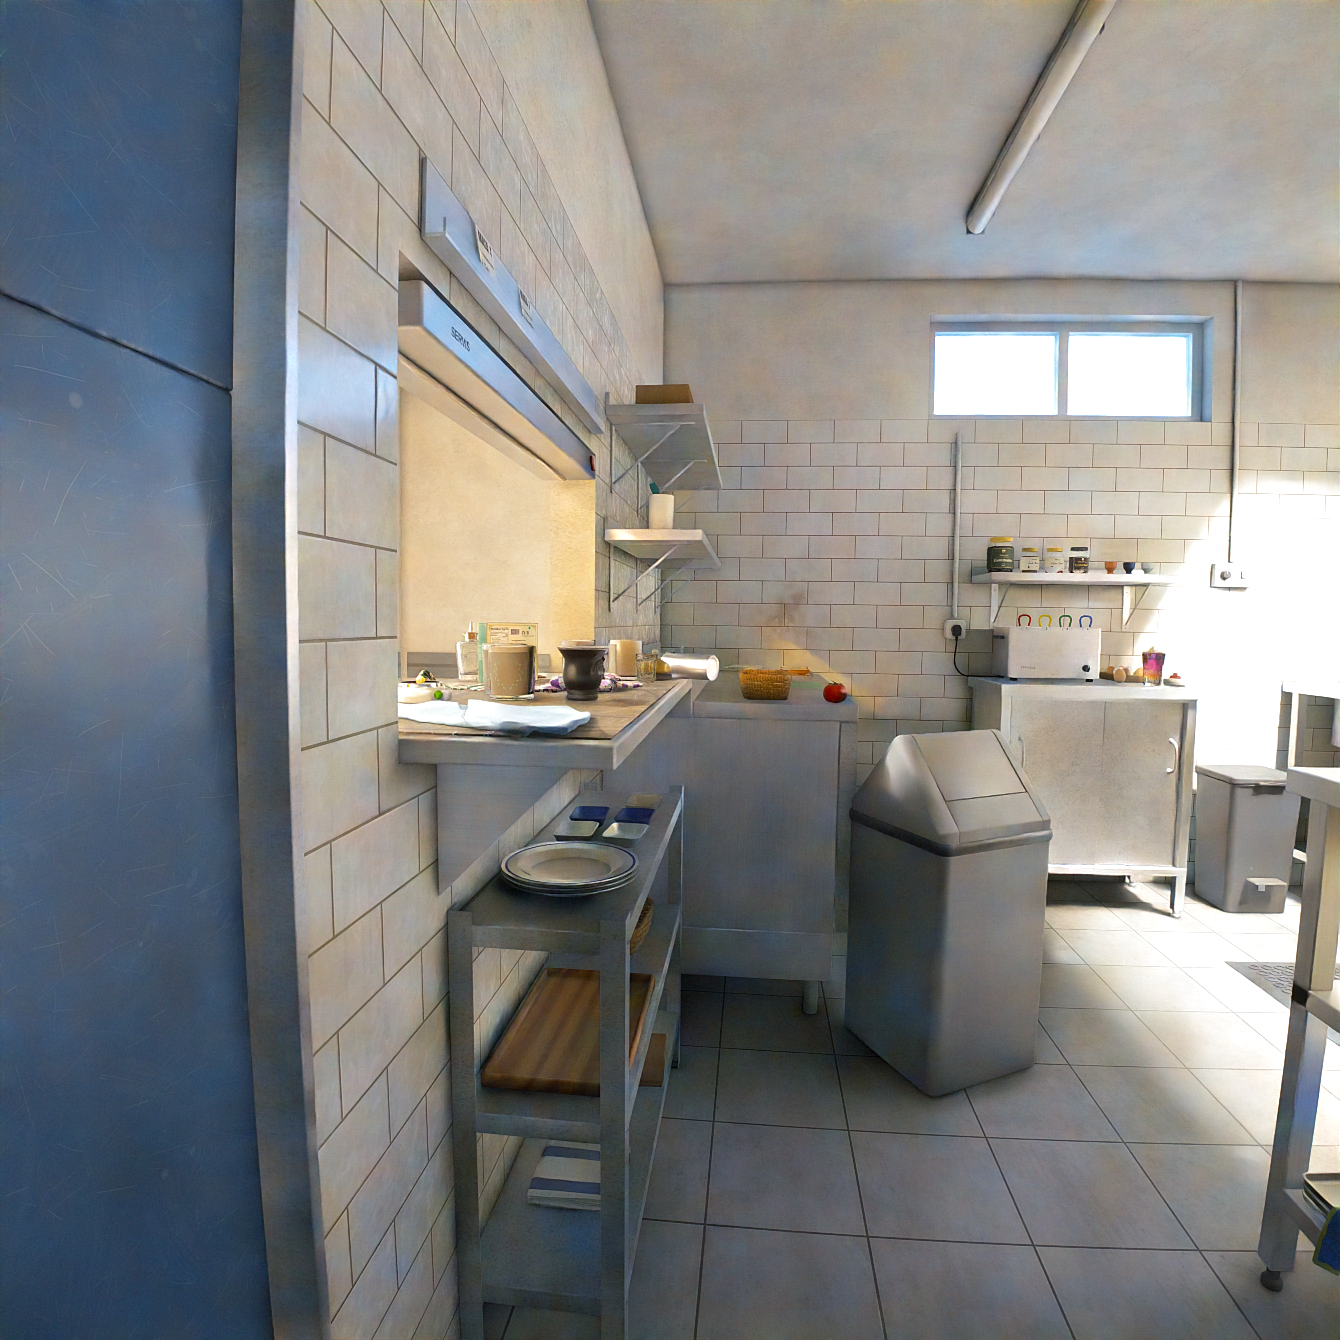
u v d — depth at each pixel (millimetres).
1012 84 1940
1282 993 2185
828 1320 1150
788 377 3232
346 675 762
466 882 1099
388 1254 850
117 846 523
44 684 464
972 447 3172
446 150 961
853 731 2024
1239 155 2179
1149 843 2818
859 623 3266
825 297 3195
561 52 1497
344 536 752
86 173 475
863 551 3245
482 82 1075
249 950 678
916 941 1757
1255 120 2012
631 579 2546
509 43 1183
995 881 1737
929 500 3204
